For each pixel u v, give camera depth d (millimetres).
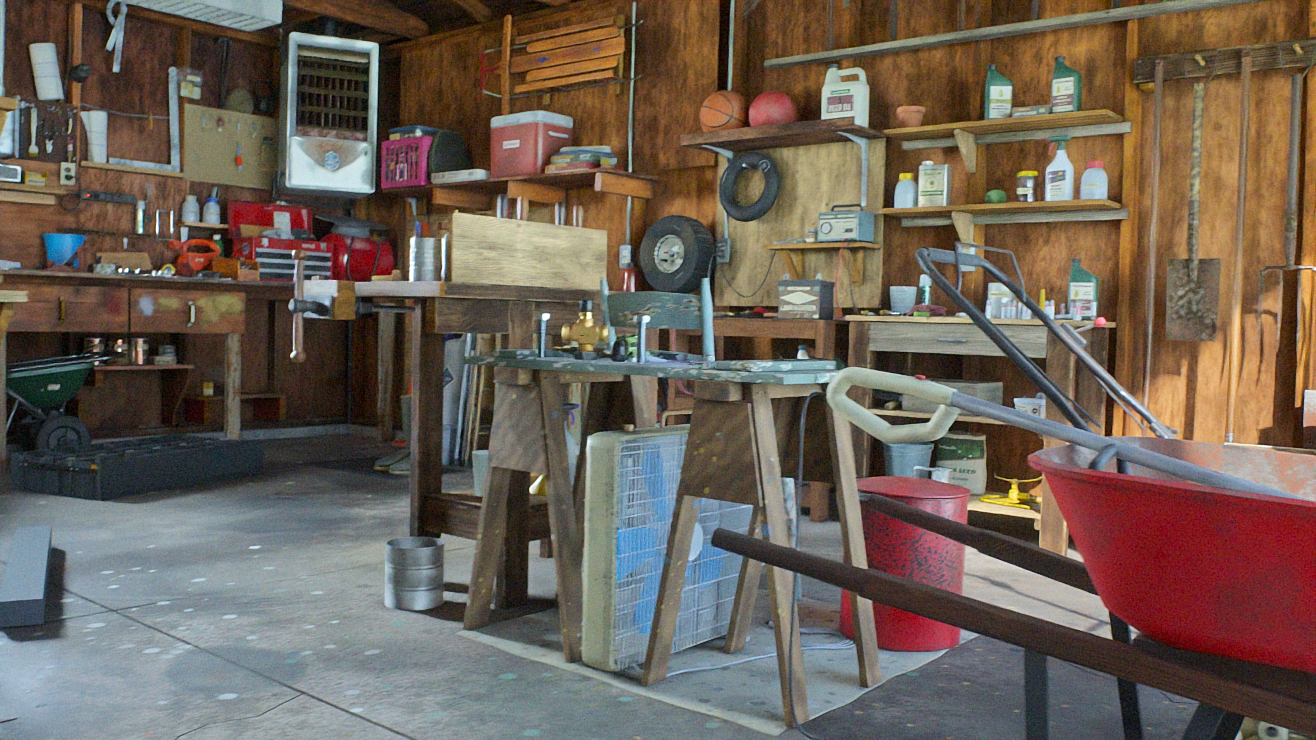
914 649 2614
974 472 4202
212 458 4925
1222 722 1758
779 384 2273
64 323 5175
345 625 2719
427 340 3135
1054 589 3296
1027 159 4369
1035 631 1552
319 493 4703
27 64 5604
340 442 6586
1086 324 3806
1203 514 1361
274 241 6184
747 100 5225
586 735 2043
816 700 2264
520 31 6065
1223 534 1353
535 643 2615
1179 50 3997
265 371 6754
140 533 3746
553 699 2233
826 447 2477
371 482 5053
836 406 1955
